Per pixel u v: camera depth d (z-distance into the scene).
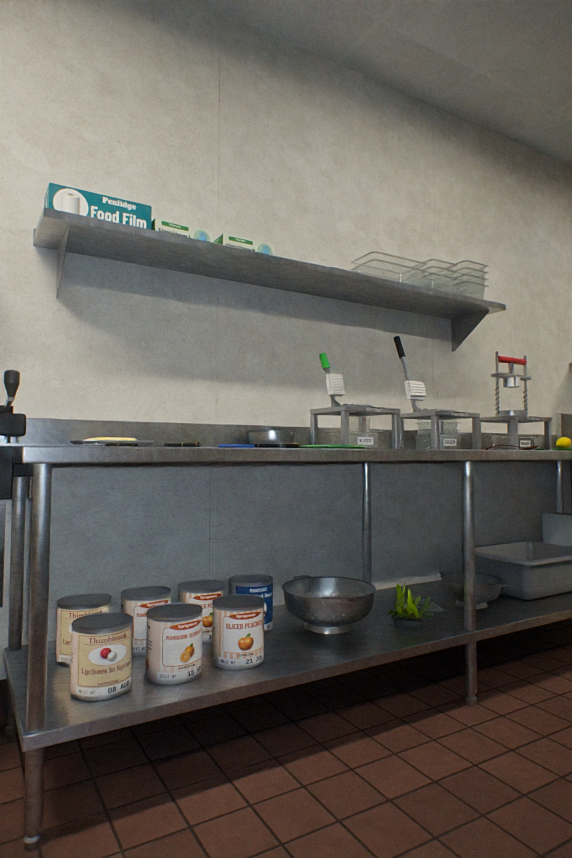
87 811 1.361
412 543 2.702
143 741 1.691
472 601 1.957
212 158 2.248
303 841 1.258
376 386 2.631
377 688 2.078
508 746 1.670
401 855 1.215
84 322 1.966
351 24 2.361
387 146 2.734
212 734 1.735
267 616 1.919
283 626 1.990
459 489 2.883
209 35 2.266
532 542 2.832
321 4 2.256
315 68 2.532
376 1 2.240
